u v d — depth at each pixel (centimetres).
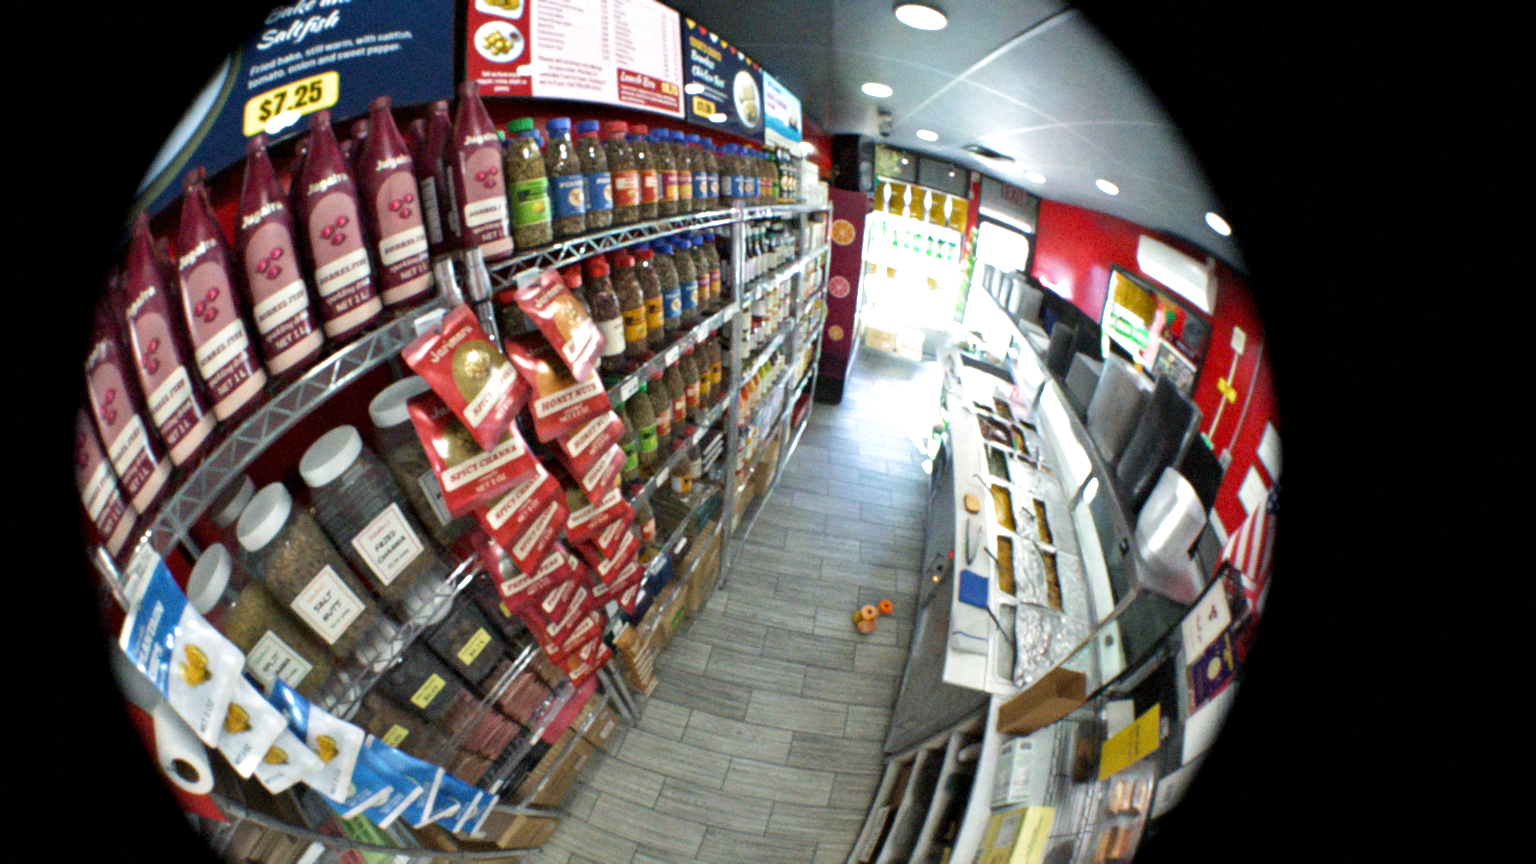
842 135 238.6
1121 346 68.6
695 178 82.8
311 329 27.4
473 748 64.7
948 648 89.2
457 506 41.1
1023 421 185.4
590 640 74.1
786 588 215.4
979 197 292.6
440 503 51.5
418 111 42.0
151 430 10.0
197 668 9.6
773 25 77.4
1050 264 263.4
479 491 43.0
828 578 217.9
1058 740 48.5
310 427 50.2
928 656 135.5
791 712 158.8
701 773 138.7
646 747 149.7
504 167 44.1
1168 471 34.0
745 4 62.5
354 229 26.9
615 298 73.3
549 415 51.6
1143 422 43.4
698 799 128.6
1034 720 54.0
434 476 49.5
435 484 49.9
